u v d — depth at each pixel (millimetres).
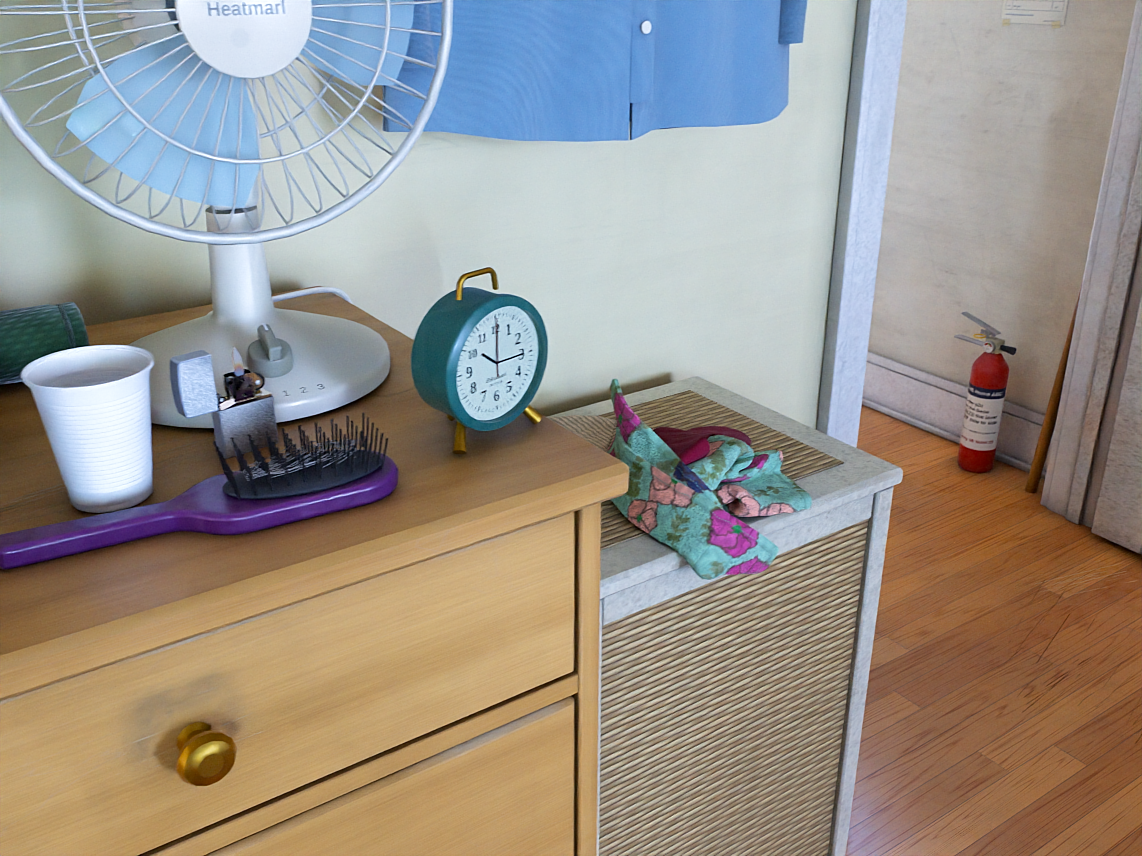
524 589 708
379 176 769
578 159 1247
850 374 1625
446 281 1201
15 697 537
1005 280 2516
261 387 720
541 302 1283
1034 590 2091
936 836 1518
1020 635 1956
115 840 596
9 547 584
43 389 602
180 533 624
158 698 583
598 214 1289
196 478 688
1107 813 1557
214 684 599
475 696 714
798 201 1472
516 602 708
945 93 2533
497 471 697
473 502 659
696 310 1430
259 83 1017
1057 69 2301
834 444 1213
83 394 605
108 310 1006
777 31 1183
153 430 756
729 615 1092
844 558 1173
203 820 625
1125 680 1837
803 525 1106
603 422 1225
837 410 1635
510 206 1216
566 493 683
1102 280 2167
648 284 1368
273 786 645
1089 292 2195
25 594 566
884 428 2785
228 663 600
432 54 955
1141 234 2083
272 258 1079
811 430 1247
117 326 959
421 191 1148
